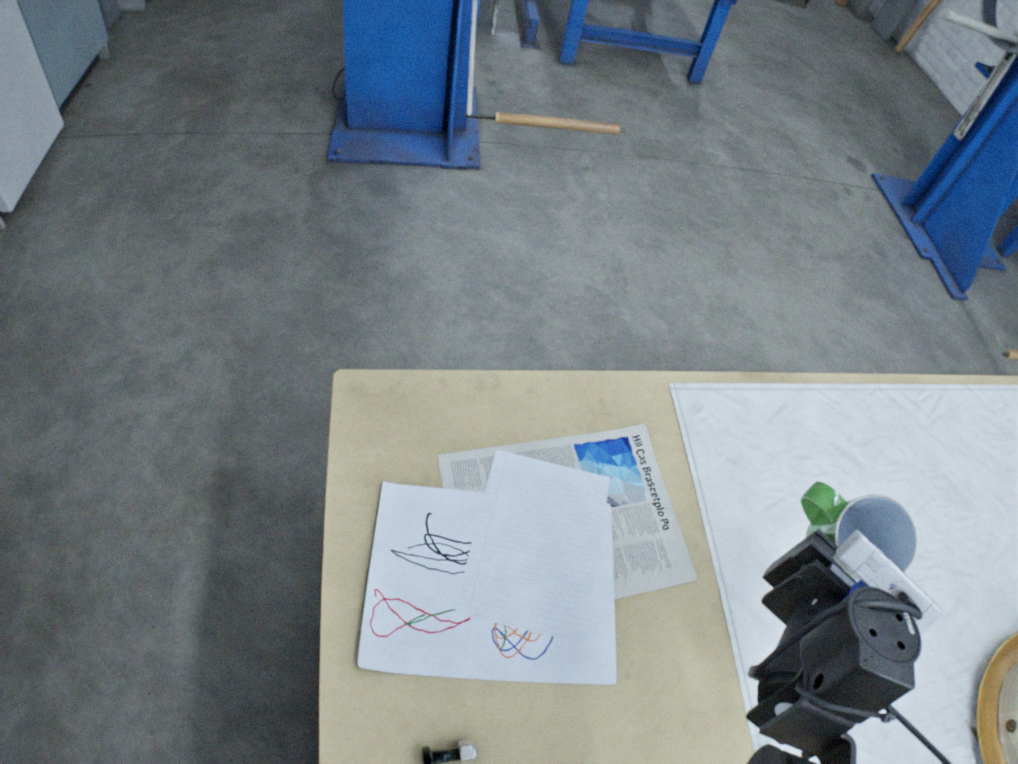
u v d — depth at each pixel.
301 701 1.323
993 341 2.447
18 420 1.538
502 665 0.640
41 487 1.455
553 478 0.770
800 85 3.394
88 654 1.270
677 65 3.220
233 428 1.658
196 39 2.689
